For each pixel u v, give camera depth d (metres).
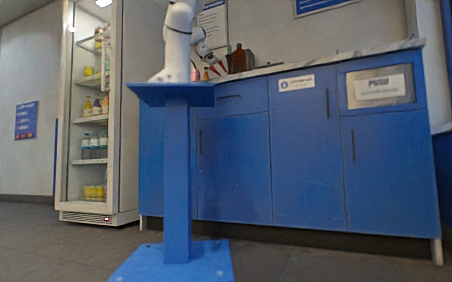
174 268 0.905
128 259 1.006
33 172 2.955
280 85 1.183
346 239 1.070
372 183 0.993
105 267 0.961
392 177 0.966
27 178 2.999
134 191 1.659
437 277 0.807
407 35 1.446
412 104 0.956
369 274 0.841
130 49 1.702
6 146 3.260
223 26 1.988
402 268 0.881
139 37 1.790
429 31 1.247
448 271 0.849
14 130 3.207
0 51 3.526
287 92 1.167
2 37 3.533
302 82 1.140
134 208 1.651
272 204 1.165
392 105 0.984
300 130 1.128
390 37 1.492
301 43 1.717
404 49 0.975
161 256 1.030
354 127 1.035
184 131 1.000
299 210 1.103
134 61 1.730
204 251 1.076
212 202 1.290
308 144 1.109
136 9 1.779
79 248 1.199
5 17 3.346
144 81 1.811
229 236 1.300
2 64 3.473
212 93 1.006
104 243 1.268
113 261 1.020
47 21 3.077
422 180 0.925
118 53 1.602
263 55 1.829
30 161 3.000
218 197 1.277
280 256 1.026
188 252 0.957
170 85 0.894
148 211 1.464
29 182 2.975
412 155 0.944
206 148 1.330
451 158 0.997
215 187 1.289
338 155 1.053
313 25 1.691
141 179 1.506
